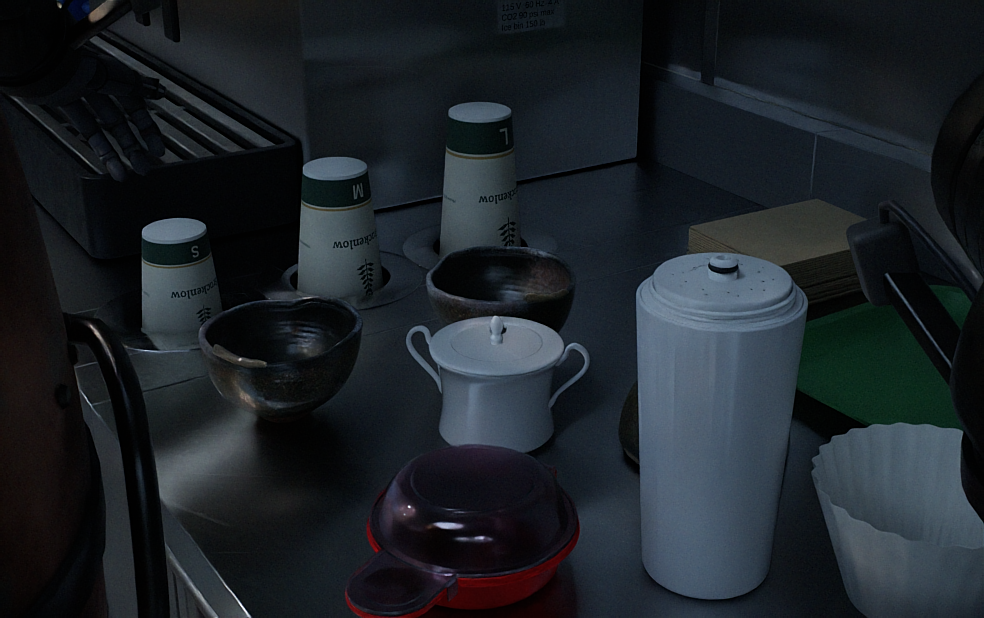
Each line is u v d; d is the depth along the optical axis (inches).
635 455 38.19
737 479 31.04
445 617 32.14
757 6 58.81
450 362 37.99
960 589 30.04
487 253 46.57
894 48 52.82
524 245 55.09
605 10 61.04
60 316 17.24
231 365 38.65
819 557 34.42
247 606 32.54
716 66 61.94
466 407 38.49
